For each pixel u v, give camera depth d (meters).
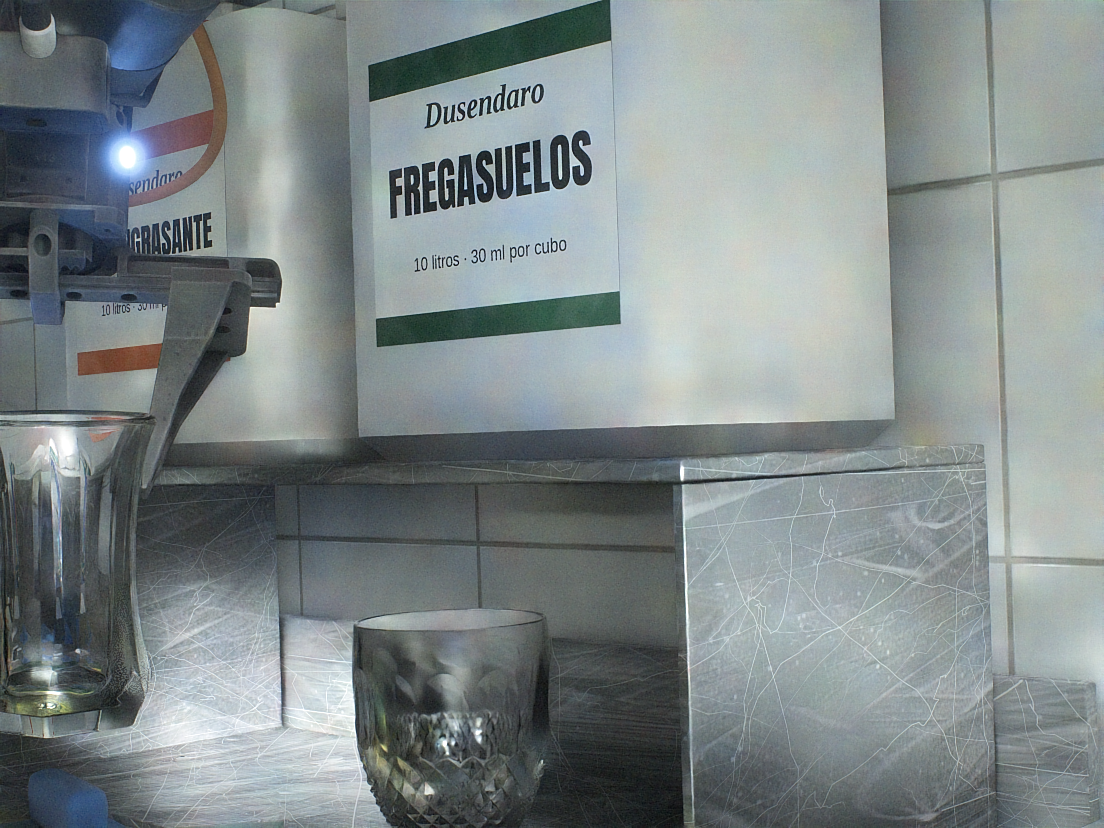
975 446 0.834
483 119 0.797
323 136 0.958
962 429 0.870
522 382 0.782
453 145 0.812
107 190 0.612
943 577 0.807
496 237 0.792
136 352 1.013
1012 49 0.847
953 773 0.808
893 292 0.898
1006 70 0.849
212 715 1.210
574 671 1.046
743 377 0.748
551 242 0.767
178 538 1.194
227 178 0.945
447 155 0.815
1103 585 0.817
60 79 0.536
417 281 0.832
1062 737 0.816
